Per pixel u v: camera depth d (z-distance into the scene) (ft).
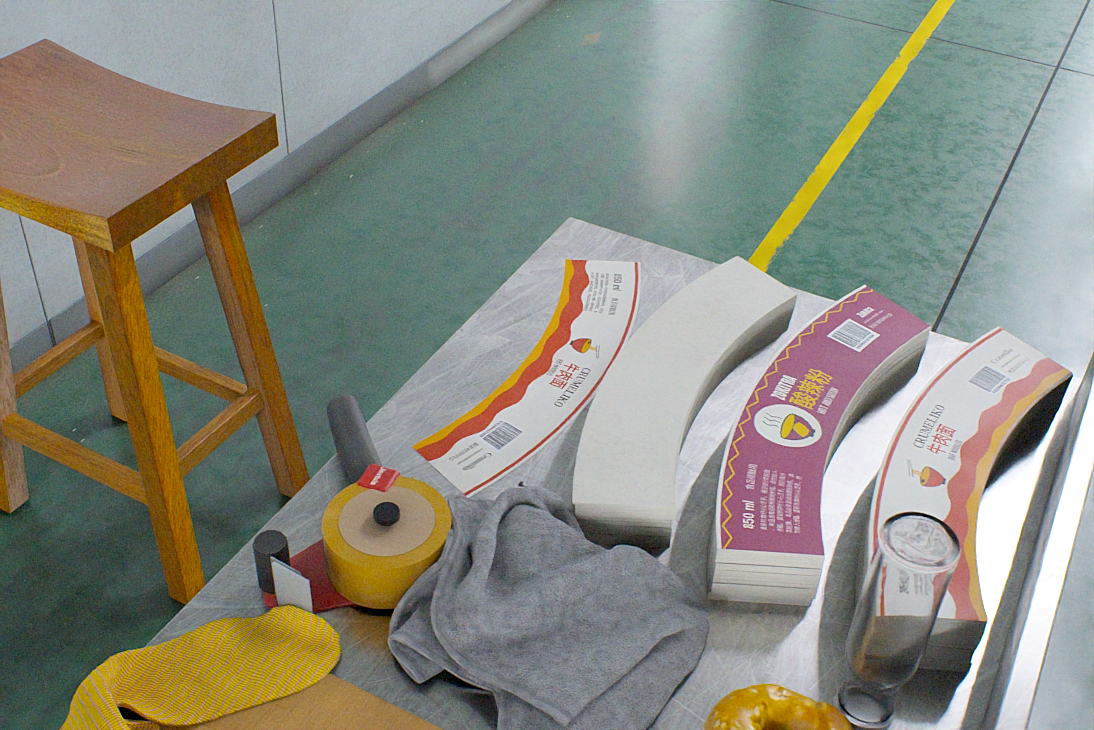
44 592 6.625
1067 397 4.135
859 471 3.810
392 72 10.682
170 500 6.218
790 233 9.730
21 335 7.765
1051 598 3.009
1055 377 3.894
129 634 6.434
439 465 3.749
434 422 3.901
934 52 12.505
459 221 9.663
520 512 3.401
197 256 9.078
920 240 9.736
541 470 3.753
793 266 9.373
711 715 2.955
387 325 8.584
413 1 10.611
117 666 3.076
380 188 9.996
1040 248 9.721
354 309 8.712
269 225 9.502
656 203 9.999
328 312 8.671
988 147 10.983
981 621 3.108
